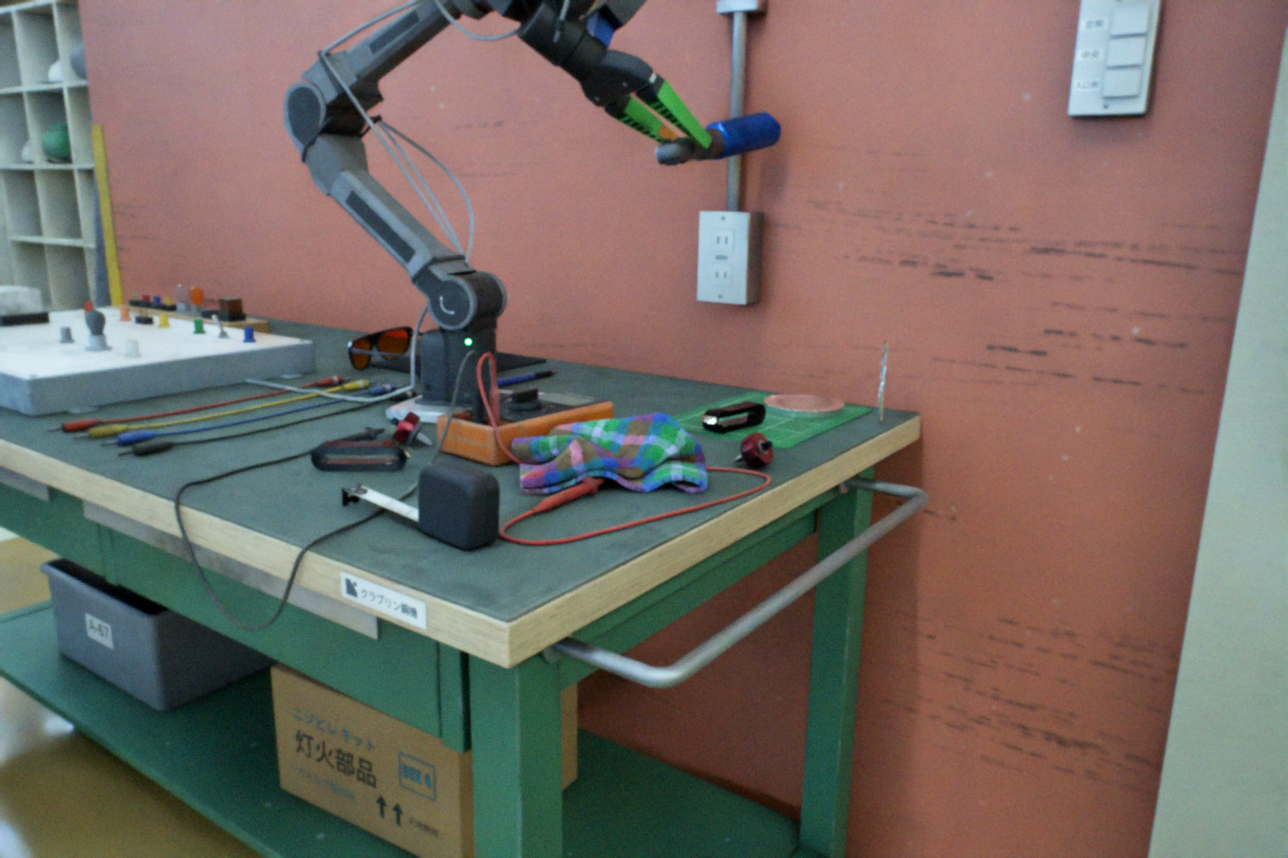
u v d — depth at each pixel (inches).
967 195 43.98
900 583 49.60
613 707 63.45
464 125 61.45
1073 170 41.21
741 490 33.90
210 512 30.76
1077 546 44.06
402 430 38.35
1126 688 43.98
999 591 46.61
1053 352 43.08
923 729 50.41
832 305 48.90
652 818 53.43
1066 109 40.93
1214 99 37.81
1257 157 37.35
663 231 54.07
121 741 60.08
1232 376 37.38
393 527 29.60
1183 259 39.44
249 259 78.10
